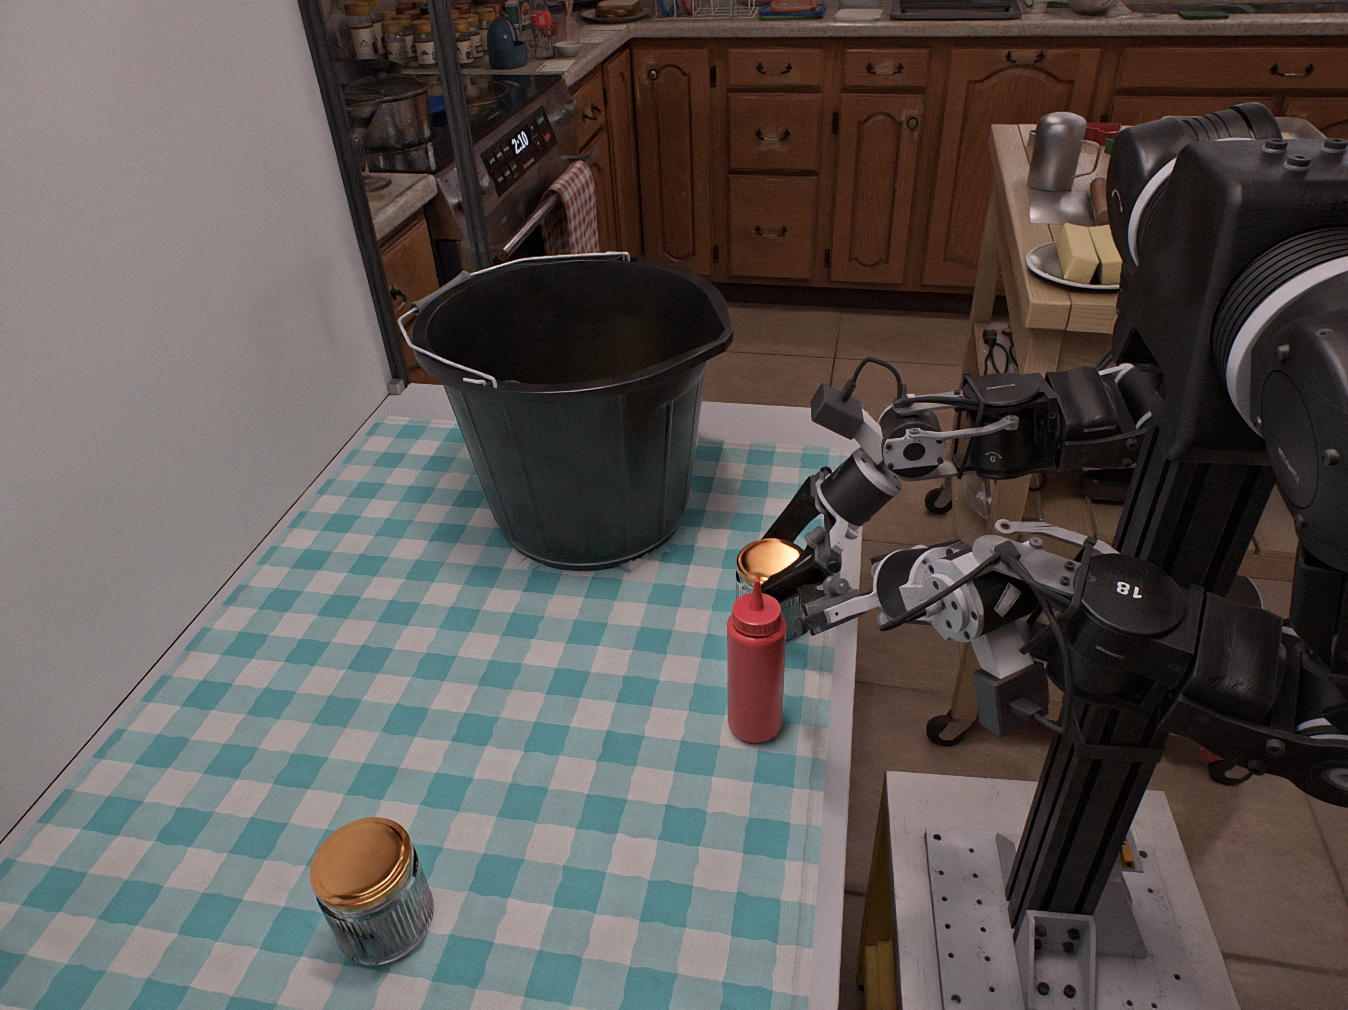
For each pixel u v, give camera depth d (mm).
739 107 2831
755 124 2851
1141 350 638
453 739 872
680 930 714
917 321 3137
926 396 803
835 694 899
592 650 959
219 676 950
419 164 1674
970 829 1044
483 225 1220
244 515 1094
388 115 1725
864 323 3141
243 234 1051
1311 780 533
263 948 716
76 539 856
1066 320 1157
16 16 754
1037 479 1499
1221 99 2567
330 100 1182
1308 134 1614
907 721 1769
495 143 1859
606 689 915
